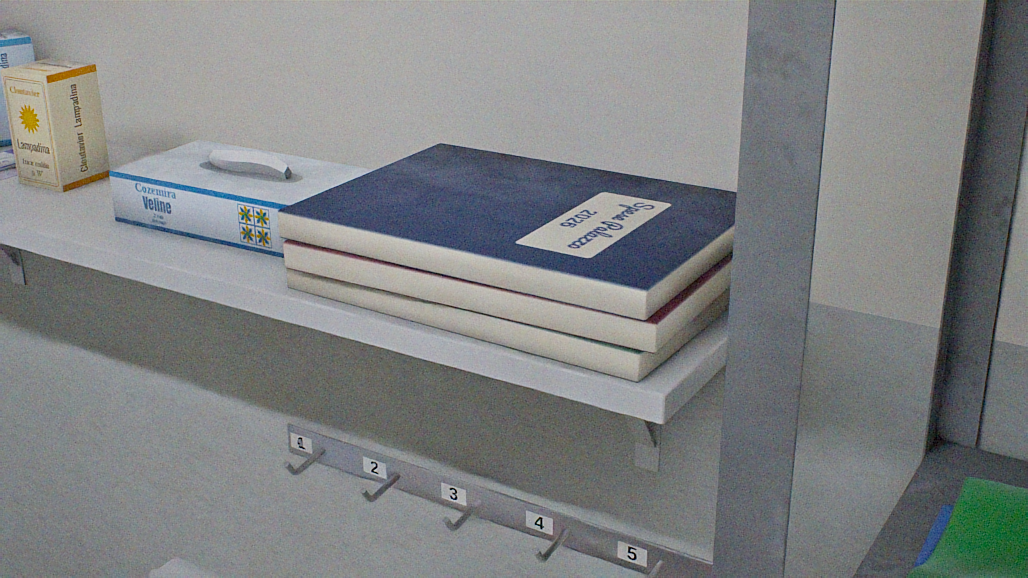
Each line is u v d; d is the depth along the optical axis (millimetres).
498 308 836
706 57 948
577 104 1023
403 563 1321
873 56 881
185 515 1503
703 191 951
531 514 1194
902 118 884
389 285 879
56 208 1133
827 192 932
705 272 855
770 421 499
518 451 1182
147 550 1571
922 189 893
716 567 537
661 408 784
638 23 970
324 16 1135
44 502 1664
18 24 1370
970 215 877
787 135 456
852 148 911
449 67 1079
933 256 905
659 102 982
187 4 1222
